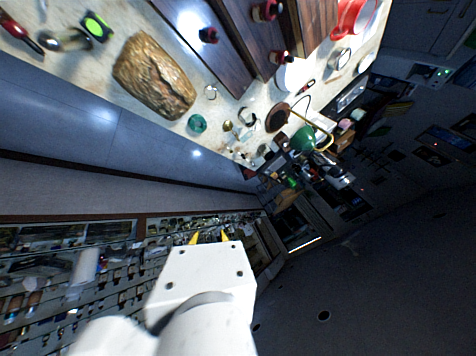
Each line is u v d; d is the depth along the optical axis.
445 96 1.522
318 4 0.198
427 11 0.917
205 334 0.064
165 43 0.255
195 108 0.388
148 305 0.082
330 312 1.393
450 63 1.111
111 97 0.280
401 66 1.441
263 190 3.918
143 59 0.218
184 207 1.570
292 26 0.226
